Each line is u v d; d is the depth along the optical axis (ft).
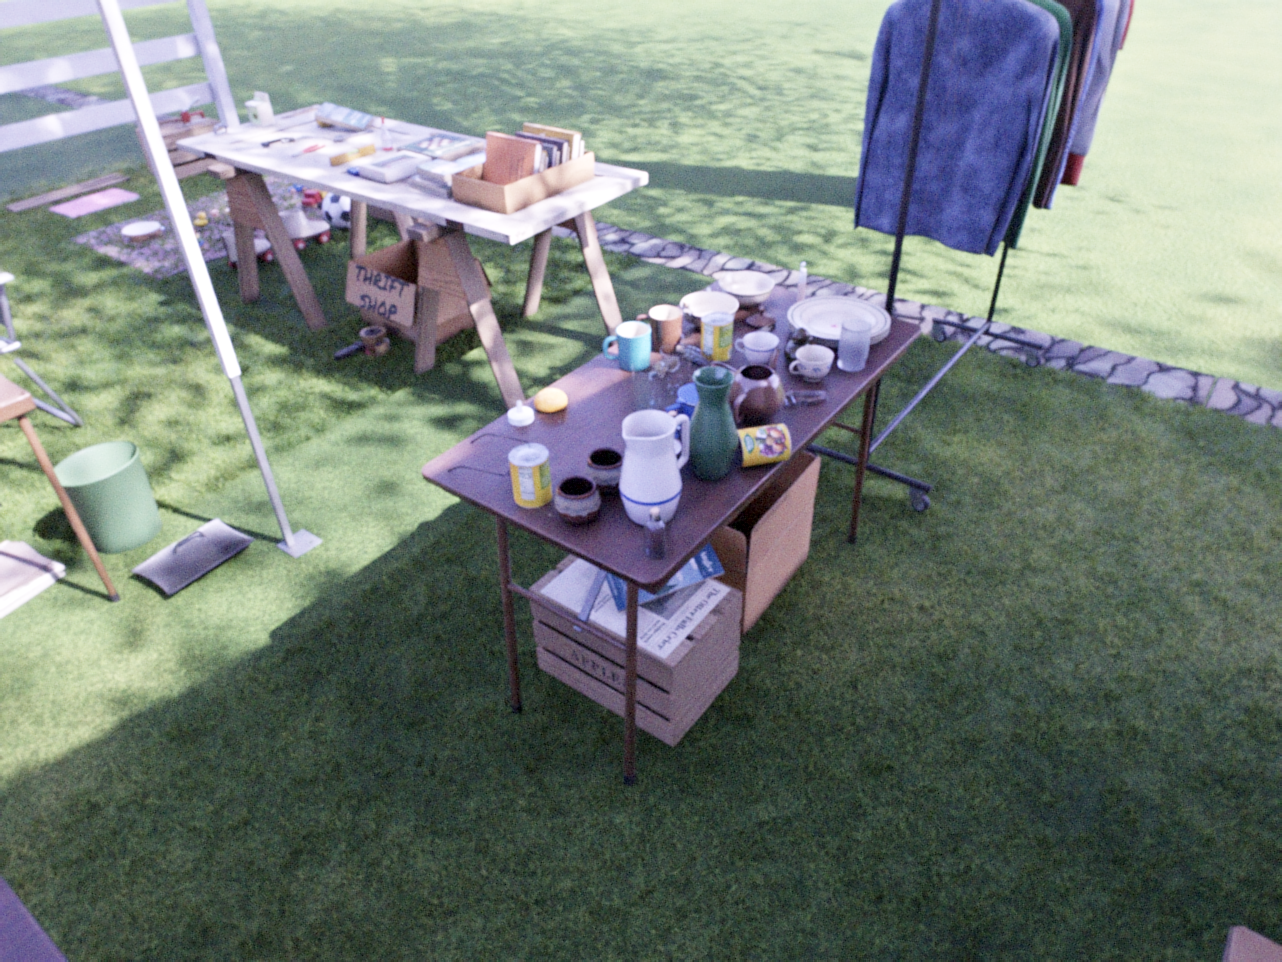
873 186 8.683
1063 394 11.209
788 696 7.398
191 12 20.315
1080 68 8.192
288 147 12.521
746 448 5.809
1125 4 8.760
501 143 10.390
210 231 16.715
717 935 5.833
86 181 19.360
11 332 10.074
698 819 6.526
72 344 13.033
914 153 7.581
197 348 12.813
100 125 19.709
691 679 6.875
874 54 8.043
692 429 5.671
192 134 19.253
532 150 10.150
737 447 5.930
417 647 7.957
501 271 14.822
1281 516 9.134
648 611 6.967
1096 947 5.719
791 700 7.390
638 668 6.791
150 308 13.968
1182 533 8.963
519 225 9.730
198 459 10.490
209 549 8.833
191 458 10.515
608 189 10.636
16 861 6.399
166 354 12.691
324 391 11.682
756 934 5.834
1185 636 7.850
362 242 15.339
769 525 7.581
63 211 17.758
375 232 16.468
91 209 17.815
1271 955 5.644
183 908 6.072
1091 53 8.340
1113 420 10.685
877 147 8.439
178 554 8.732
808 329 7.287
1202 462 9.979
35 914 6.086
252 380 11.977
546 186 10.401
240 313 13.759
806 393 6.696
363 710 7.398
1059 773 6.781
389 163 11.241
